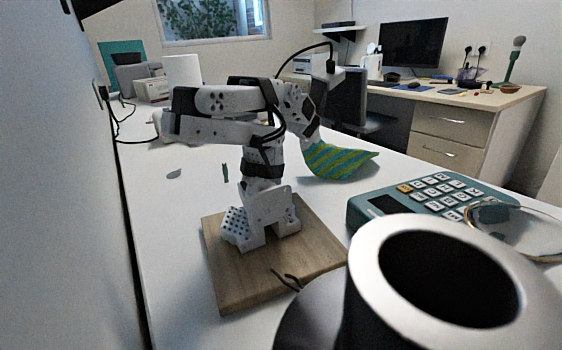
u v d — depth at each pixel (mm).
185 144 721
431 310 93
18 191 121
